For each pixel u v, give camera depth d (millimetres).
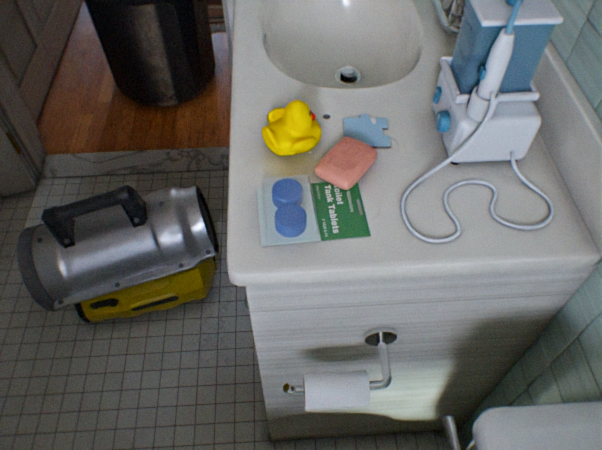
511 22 610
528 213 729
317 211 732
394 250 693
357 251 692
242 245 699
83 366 1455
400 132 832
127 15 1782
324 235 706
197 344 1493
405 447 1318
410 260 683
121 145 1992
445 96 775
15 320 1543
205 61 2083
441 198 747
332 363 945
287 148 774
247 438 1335
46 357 1472
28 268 1290
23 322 1539
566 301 802
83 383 1425
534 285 756
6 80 1702
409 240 703
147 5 1760
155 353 1477
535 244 697
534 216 726
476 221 721
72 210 1244
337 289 732
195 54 2003
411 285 735
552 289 769
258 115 859
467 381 1062
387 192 755
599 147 675
